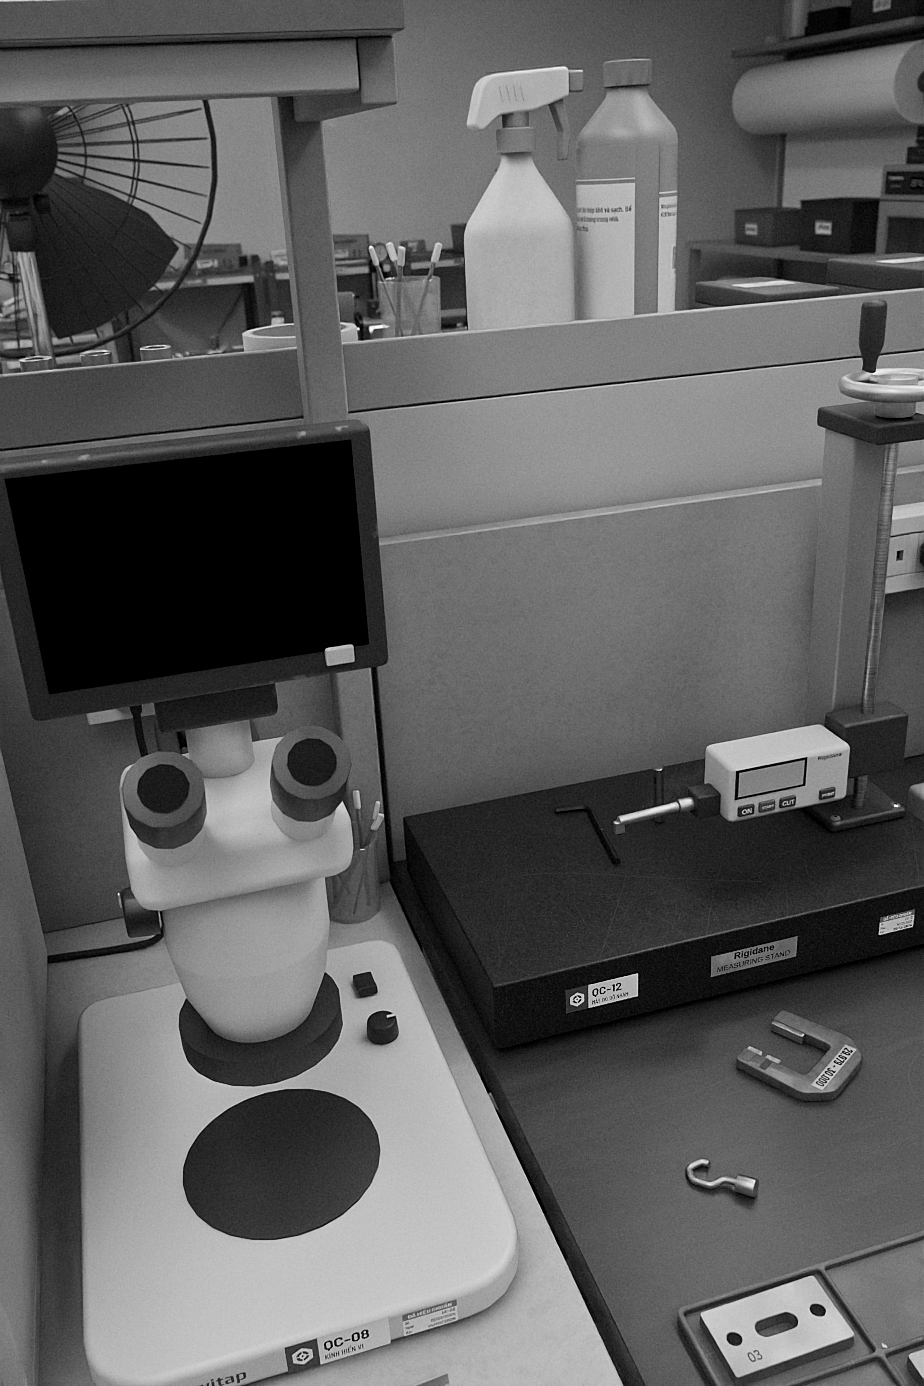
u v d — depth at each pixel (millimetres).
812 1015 876
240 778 625
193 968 630
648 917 887
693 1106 799
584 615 1057
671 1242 701
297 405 945
